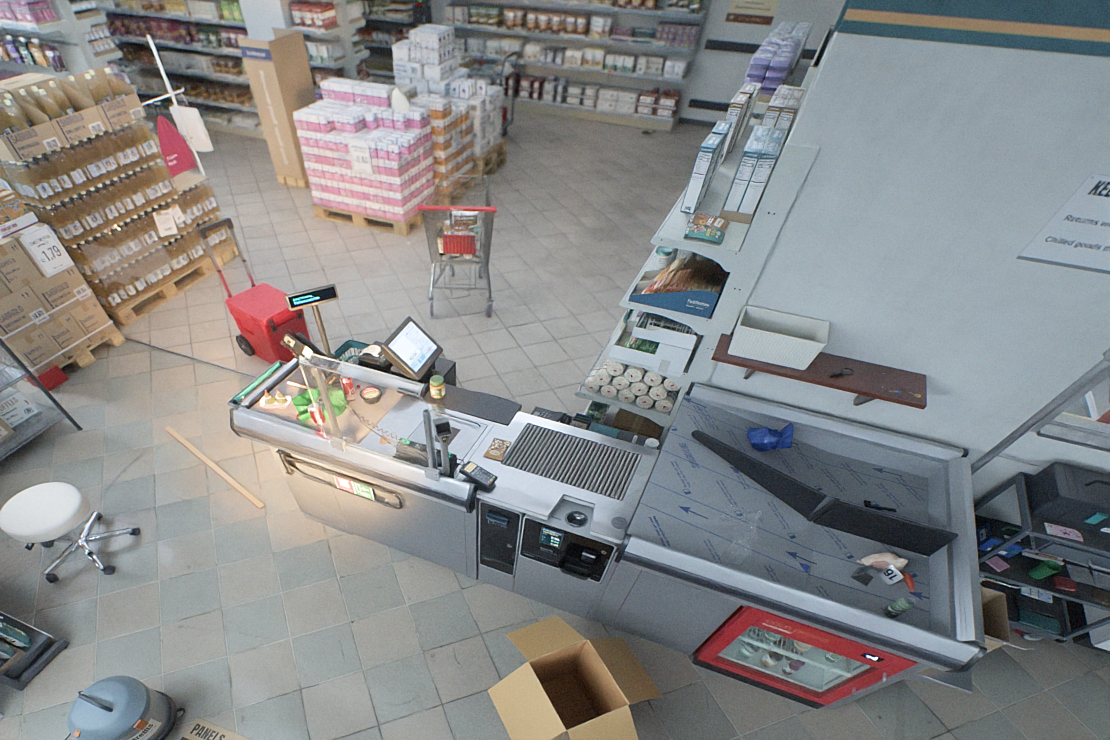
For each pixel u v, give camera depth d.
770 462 2.723
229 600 3.117
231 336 4.736
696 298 2.575
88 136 4.010
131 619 3.039
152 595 3.134
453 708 2.743
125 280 4.781
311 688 2.802
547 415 2.992
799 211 2.152
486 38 8.235
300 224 6.081
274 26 6.492
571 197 6.578
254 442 3.920
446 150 5.944
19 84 3.817
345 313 4.971
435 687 2.810
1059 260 1.957
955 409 2.527
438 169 6.071
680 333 2.736
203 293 5.167
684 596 2.462
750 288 2.432
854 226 2.120
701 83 7.815
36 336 4.035
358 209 5.906
